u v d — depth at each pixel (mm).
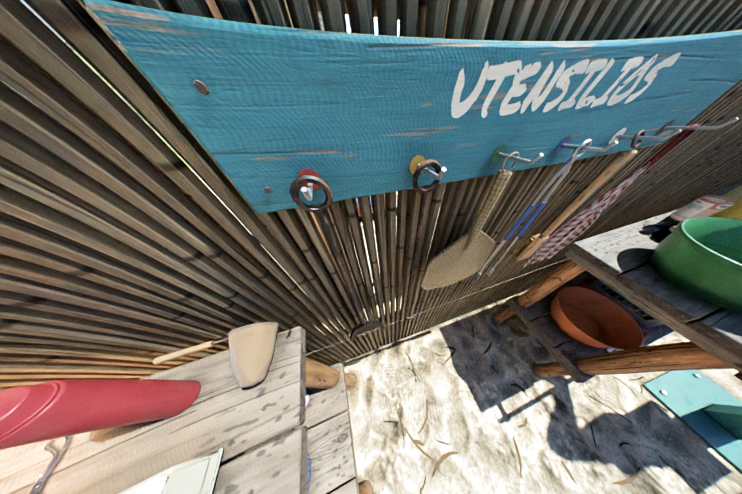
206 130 145
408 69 158
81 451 276
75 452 276
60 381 204
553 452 820
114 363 360
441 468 781
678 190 772
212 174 187
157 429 287
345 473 543
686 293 509
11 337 254
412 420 882
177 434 282
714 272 450
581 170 420
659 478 788
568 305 988
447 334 1167
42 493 255
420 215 257
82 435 287
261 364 311
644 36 240
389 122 183
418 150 216
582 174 428
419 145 212
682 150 516
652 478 787
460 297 885
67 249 199
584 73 218
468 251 412
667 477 791
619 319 855
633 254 611
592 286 1058
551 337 873
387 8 147
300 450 271
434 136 210
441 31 167
